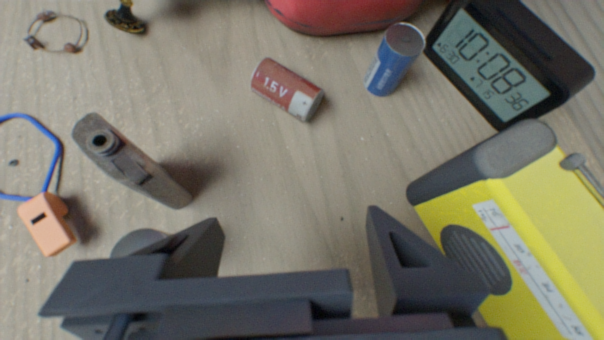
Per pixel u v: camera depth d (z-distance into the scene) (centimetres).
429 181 20.1
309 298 7.2
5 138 22.6
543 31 22.0
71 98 24.3
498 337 6.0
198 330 6.9
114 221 21.4
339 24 25.9
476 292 9.2
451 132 26.9
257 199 23.0
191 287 7.5
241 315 7.1
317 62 28.1
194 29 27.9
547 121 28.4
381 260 10.9
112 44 26.5
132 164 14.4
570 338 14.9
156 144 23.7
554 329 15.6
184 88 25.7
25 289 19.4
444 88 28.5
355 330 7.1
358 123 26.2
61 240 18.7
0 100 23.6
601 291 13.8
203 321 7.0
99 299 7.4
